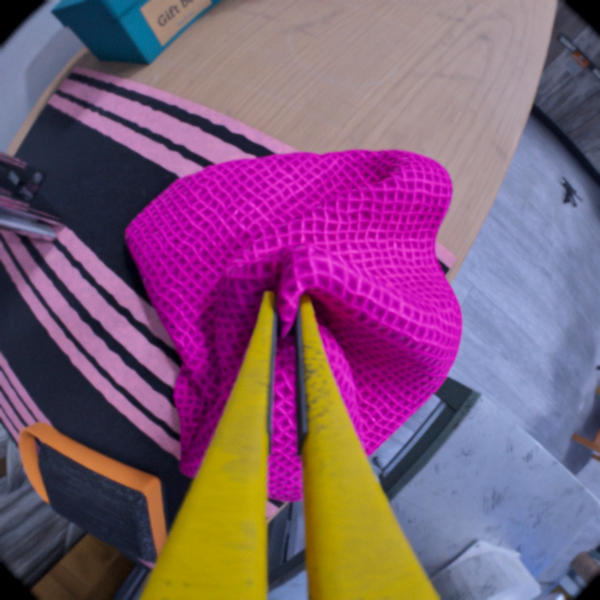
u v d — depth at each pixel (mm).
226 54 149
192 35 150
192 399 133
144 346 146
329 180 135
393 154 127
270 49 148
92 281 148
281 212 127
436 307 108
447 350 110
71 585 470
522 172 975
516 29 140
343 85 146
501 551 201
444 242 145
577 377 964
